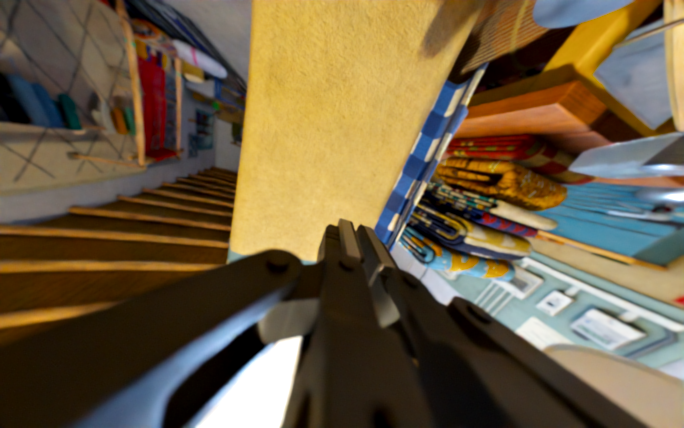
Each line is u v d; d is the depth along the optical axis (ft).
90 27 8.573
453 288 7.392
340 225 0.262
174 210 11.605
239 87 13.120
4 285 6.065
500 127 1.278
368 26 0.700
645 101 3.208
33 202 7.905
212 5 4.577
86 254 7.351
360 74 0.758
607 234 3.955
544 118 1.054
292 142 0.798
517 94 1.196
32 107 6.741
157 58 8.732
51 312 5.383
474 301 6.657
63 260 6.621
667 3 0.445
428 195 1.943
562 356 0.684
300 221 0.992
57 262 6.544
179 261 8.131
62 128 8.018
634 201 3.860
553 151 1.304
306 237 1.052
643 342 4.273
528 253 1.792
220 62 8.831
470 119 1.300
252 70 0.684
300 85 0.715
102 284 6.520
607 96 1.180
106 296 6.233
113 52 9.325
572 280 4.896
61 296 6.011
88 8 8.527
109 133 9.513
